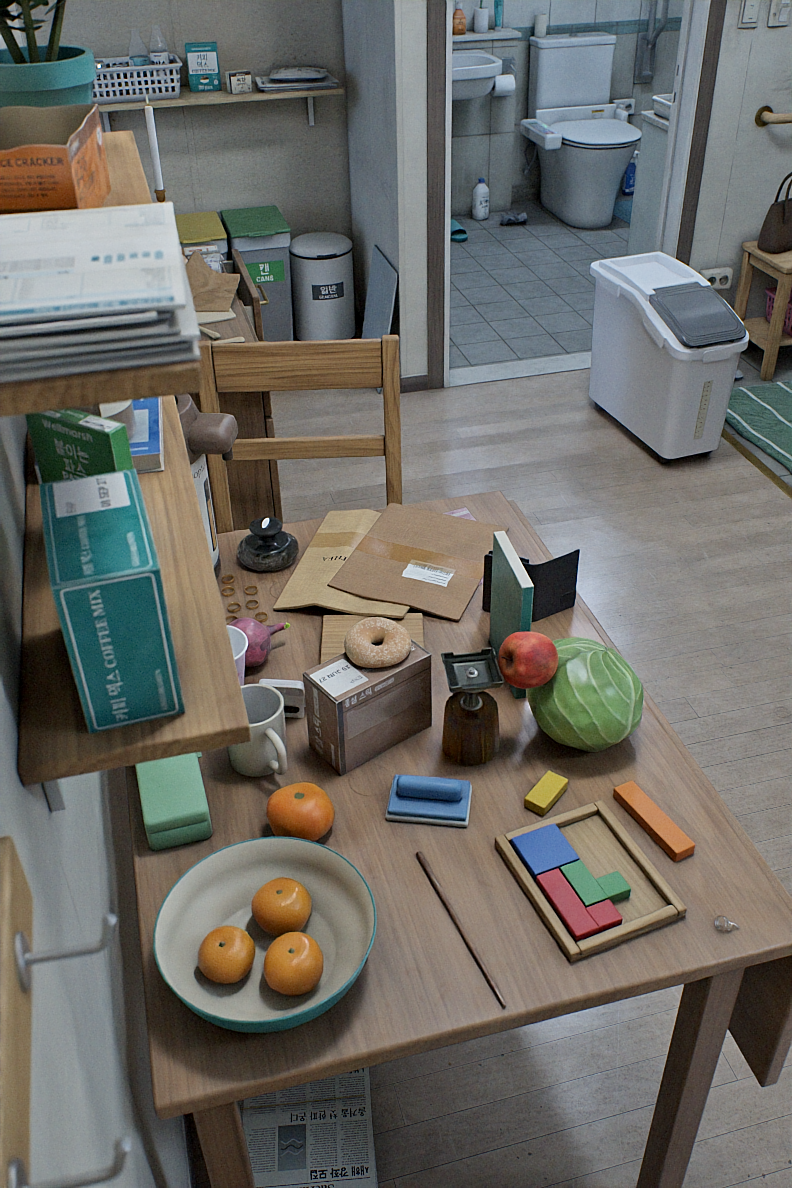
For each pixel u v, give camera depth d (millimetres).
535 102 5464
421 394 3933
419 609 1620
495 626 1521
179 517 1047
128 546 759
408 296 3741
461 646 1563
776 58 3600
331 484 3409
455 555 1745
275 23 3815
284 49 3871
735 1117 1730
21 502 1054
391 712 1357
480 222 5587
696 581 2943
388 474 2282
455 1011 1084
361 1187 1571
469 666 1326
